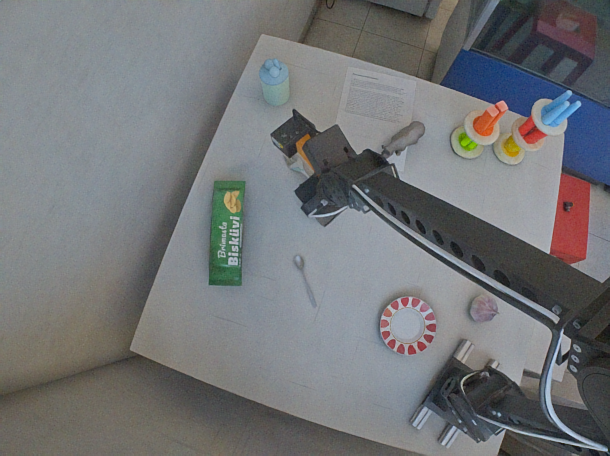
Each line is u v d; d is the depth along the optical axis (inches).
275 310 27.16
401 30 66.11
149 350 26.63
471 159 29.45
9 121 14.42
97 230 24.46
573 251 38.91
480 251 10.55
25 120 15.34
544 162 29.33
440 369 25.97
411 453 35.14
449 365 25.05
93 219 23.61
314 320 26.95
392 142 27.62
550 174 29.08
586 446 8.81
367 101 30.69
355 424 25.27
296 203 28.88
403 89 30.91
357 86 31.02
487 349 26.18
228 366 26.33
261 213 28.76
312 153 20.85
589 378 6.47
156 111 26.98
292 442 29.43
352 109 30.55
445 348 26.29
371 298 27.22
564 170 59.16
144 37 22.07
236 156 29.82
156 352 26.59
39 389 21.18
